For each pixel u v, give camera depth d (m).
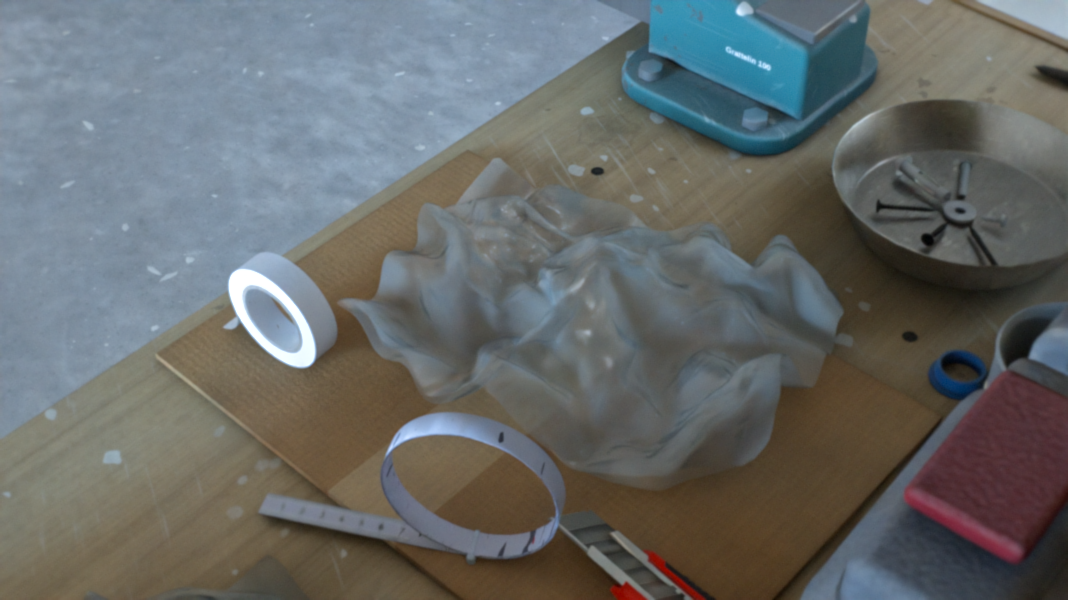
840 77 0.865
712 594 0.613
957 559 0.204
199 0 2.653
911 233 0.773
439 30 2.551
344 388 0.711
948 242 0.767
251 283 0.696
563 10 2.589
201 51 2.522
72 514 0.662
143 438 0.696
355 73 2.455
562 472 0.666
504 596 0.615
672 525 0.641
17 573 0.637
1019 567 0.203
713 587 0.615
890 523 0.210
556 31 2.537
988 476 0.207
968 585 0.201
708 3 0.849
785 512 0.645
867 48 0.909
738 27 0.842
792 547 0.630
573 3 2.606
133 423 0.704
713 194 0.825
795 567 0.622
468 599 0.614
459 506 0.653
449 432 0.577
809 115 0.856
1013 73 0.908
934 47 0.933
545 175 0.843
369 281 0.770
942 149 0.827
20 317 2.016
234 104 2.396
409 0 2.631
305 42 2.534
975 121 0.819
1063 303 0.640
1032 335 0.649
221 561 0.639
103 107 2.400
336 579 0.630
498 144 0.868
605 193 0.829
